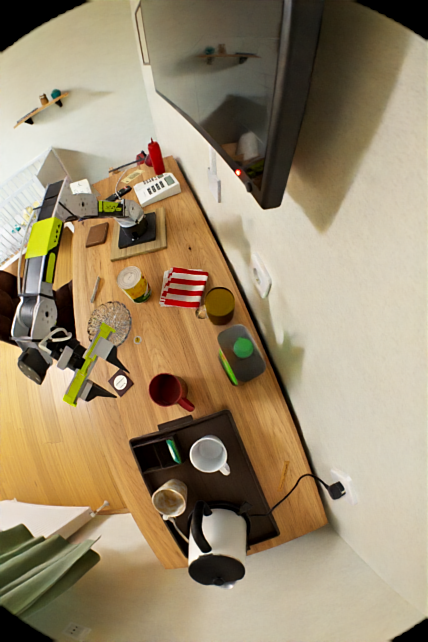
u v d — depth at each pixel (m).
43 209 0.281
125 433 0.537
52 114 0.753
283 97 0.078
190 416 0.530
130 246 0.697
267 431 0.539
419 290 0.120
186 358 0.600
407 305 0.137
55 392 1.277
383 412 0.199
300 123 0.099
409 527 0.127
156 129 1.281
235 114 0.132
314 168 0.174
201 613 0.202
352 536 0.311
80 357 0.347
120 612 0.164
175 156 0.938
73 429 1.203
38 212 0.279
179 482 0.476
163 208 0.750
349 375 0.259
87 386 0.368
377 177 0.112
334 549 0.344
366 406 0.233
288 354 0.478
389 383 0.182
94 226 0.739
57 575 0.171
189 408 0.489
